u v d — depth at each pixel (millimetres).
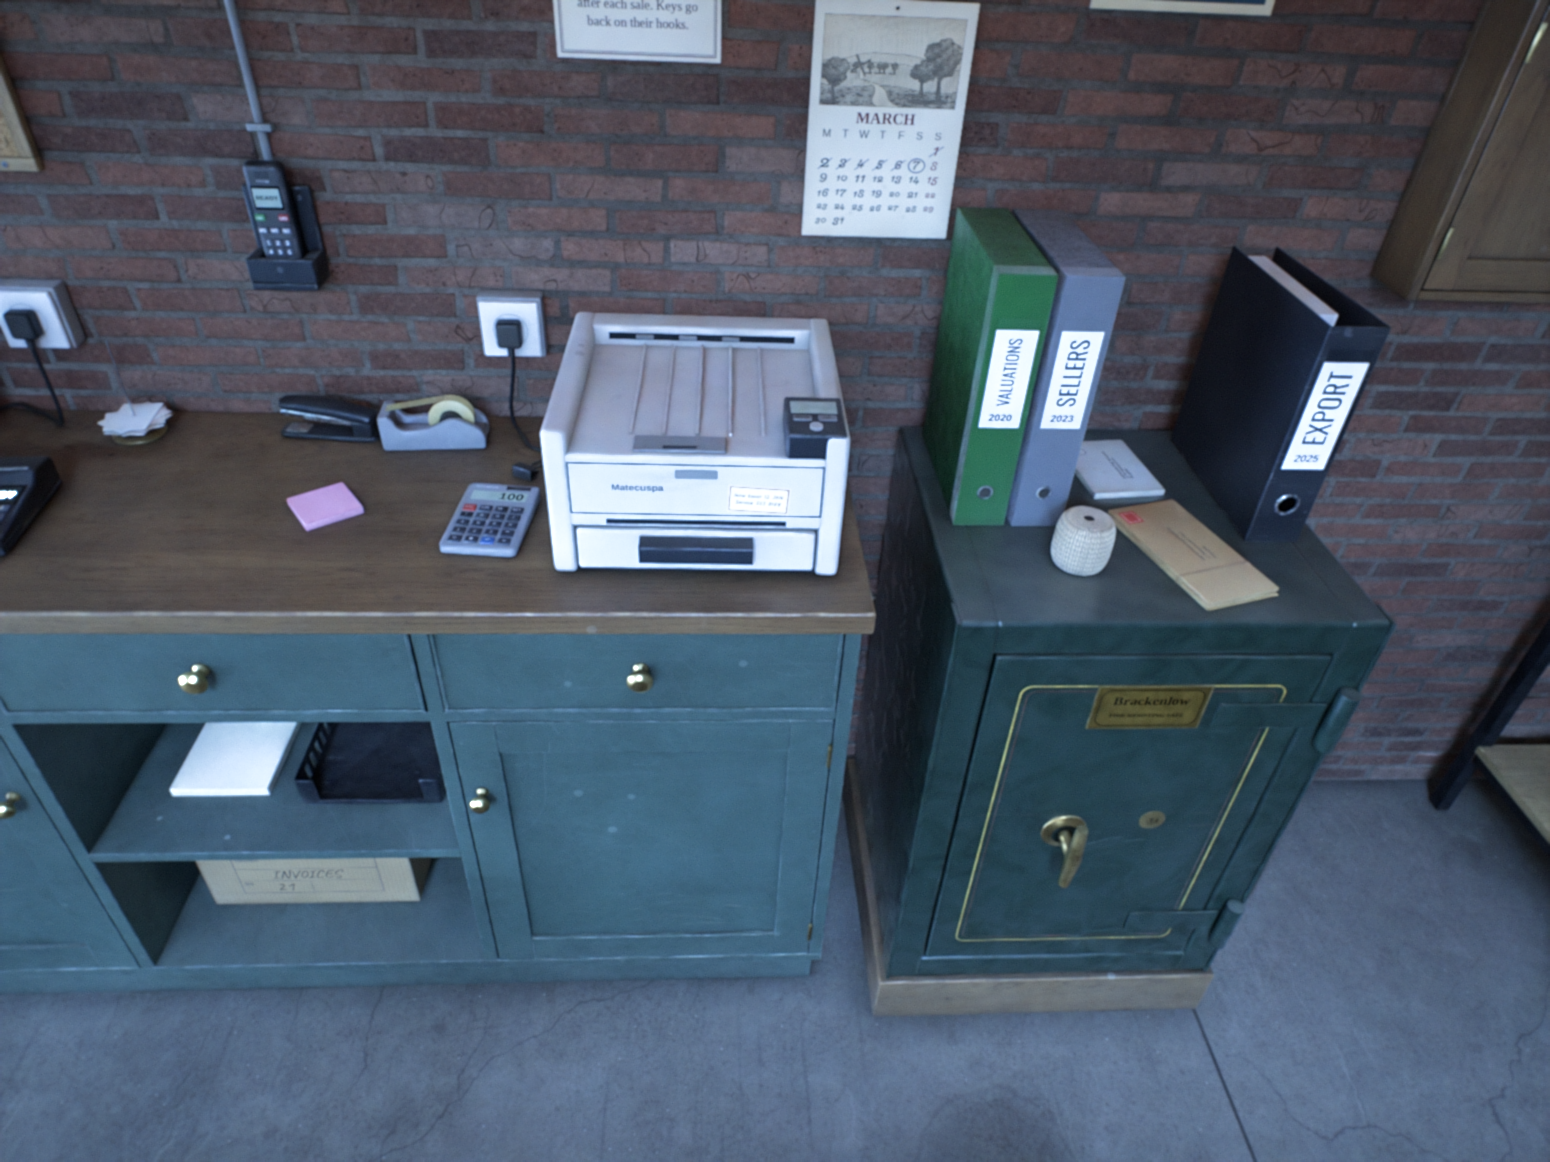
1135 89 1362
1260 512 1375
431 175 1383
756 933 1689
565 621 1223
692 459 1176
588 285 1487
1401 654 2033
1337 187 1453
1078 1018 1786
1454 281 1440
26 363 1520
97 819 1502
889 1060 1711
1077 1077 1702
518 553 1309
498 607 1220
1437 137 1393
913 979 1713
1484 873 2078
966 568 1325
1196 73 1351
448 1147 1571
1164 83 1358
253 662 1271
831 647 1304
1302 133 1407
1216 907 1635
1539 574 1923
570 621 1224
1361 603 1301
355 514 1361
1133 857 1542
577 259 1462
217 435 1514
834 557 1269
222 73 1293
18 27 1252
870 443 1676
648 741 1393
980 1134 1621
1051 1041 1750
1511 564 1903
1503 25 1278
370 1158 1554
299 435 1513
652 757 1425
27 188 1369
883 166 1397
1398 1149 1630
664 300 1507
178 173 1365
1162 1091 1689
